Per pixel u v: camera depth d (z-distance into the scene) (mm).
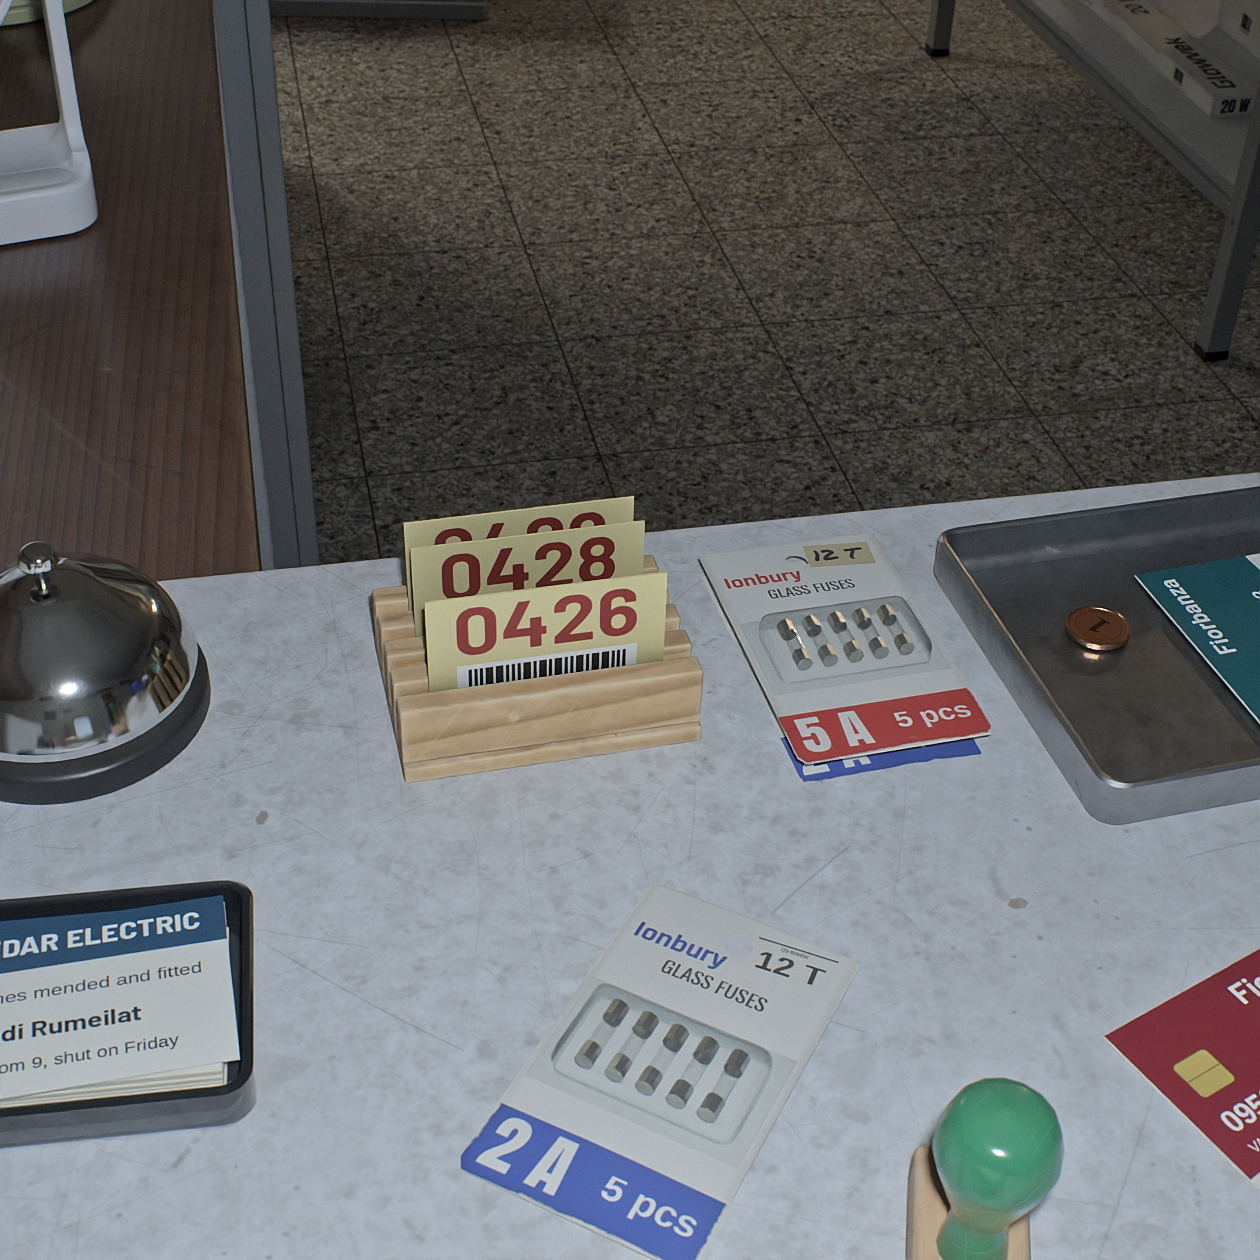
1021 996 476
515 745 536
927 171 3067
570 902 497
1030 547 623
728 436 2394
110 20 1057
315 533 1656
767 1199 425
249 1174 426
